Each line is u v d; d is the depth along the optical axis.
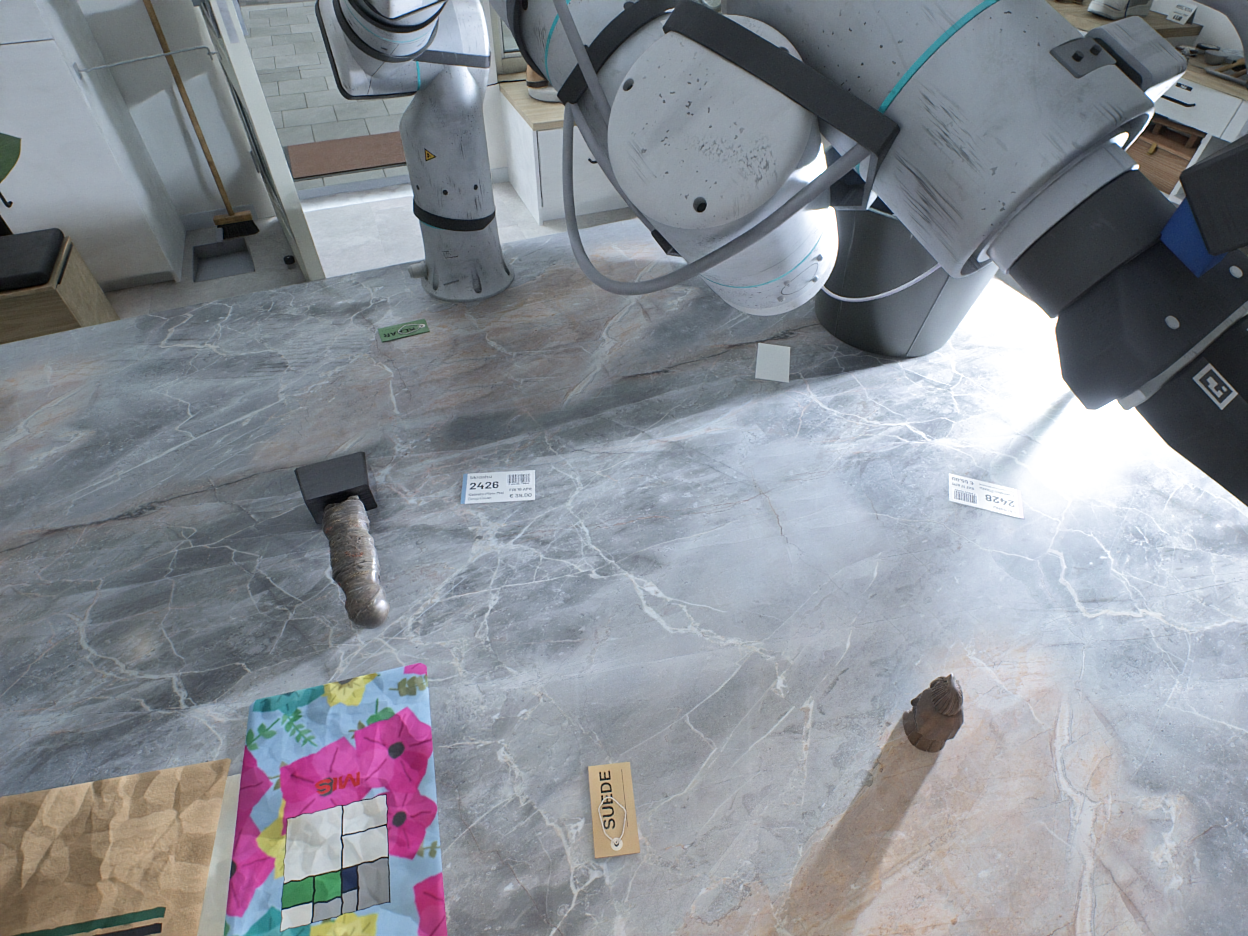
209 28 2.249
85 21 2.288
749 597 0.718
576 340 1.031
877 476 0.848
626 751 0.601
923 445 0.891
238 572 0.720
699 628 0.690
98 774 0.571
